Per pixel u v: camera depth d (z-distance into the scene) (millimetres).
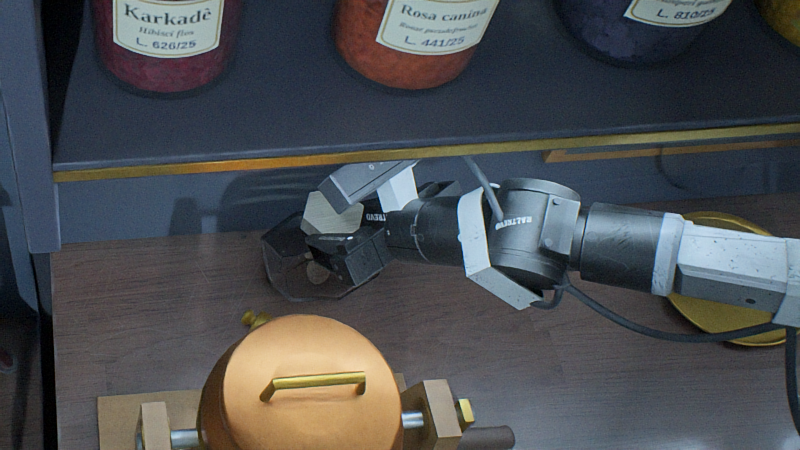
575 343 964
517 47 617
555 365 950
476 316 980
